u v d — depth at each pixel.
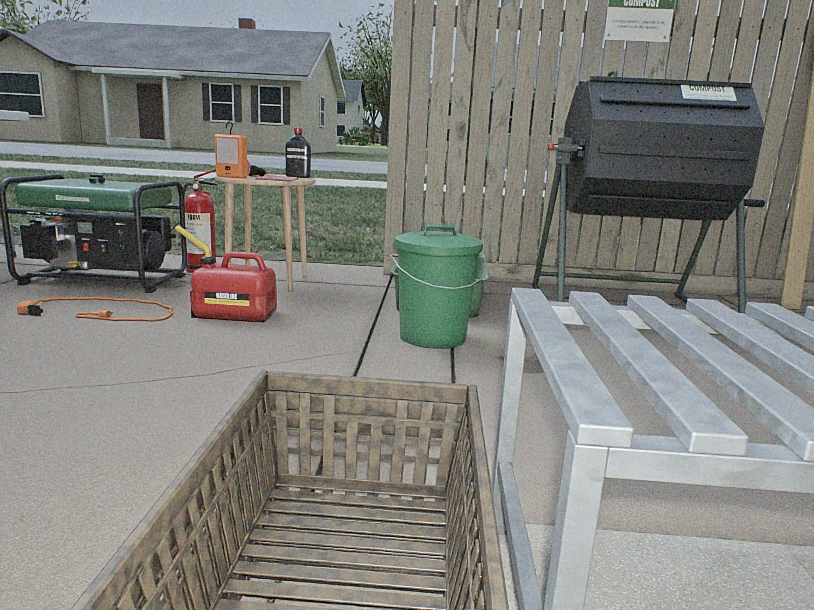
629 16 2.742
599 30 2.767
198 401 1.556
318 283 2.875
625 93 2.289
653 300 0.945
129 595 0.595
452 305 2.007
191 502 0.743
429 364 1.899
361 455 1.090
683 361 2.047
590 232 3.018
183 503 0.731
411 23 2.808
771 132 2.840
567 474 0.529
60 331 2.028
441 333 2.031
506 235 3.047
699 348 0.720
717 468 0.508
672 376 0.625
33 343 1.906
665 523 1.143
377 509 1.075
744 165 2.234
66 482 1.176
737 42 2.747
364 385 1.065
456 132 2.927
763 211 2.939
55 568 0.947
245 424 0.947
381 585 0.845
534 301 0.901
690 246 3.006
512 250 3.066
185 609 0.707
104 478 1.196
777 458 0.505
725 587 0.975
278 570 0.861
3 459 1.245
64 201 2.451
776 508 1.211
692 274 3.044
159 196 2.656
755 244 2.984
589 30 2.770
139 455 1.286
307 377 1.067
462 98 2.883
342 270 3.185
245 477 0.944
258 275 2.191
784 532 1.134
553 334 0.745
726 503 1.219
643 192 2.331
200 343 1.982
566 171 2.458
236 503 0.886
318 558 0.890
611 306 0.895
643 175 2.266
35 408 1.473
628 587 0.964
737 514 1.184
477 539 0.698
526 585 0.745
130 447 1.316
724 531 1.128
